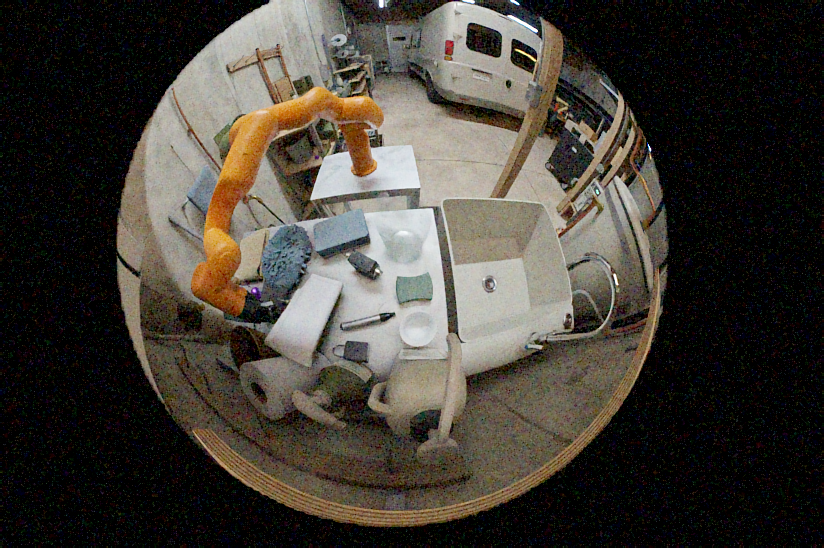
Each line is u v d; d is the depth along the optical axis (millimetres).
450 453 59
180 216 318
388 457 86
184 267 352
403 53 3988
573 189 1114
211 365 233
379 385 252
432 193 1684
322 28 763
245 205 862
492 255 828
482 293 760
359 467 80
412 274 470
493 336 413
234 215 760
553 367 263
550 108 1914
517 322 488
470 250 849
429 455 61
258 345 265
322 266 497
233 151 167
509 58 820
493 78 1322
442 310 426
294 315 342
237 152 171
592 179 787
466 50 975
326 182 742
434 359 243
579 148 947
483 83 1478
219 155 517
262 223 1071
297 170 1273
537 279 656
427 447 69
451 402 90
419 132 2177
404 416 145
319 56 1214
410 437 130
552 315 398
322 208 775
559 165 1499
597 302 299
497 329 476
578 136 961
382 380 363
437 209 1600
